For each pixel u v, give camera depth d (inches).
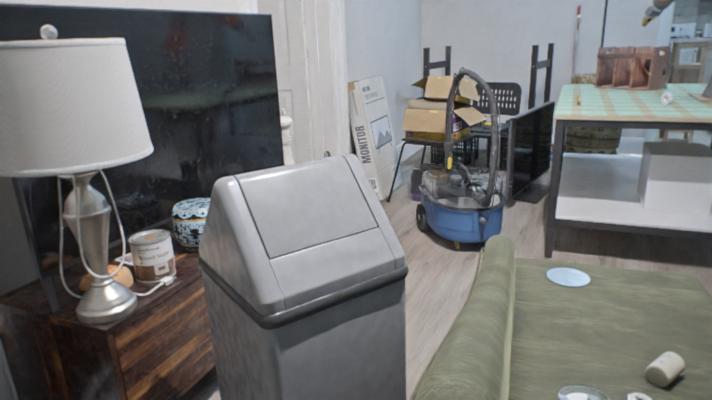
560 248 104.83
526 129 128.81
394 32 166.01
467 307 31.15
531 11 176.72
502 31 182.30
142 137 43.74
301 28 123.97
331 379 41.08
